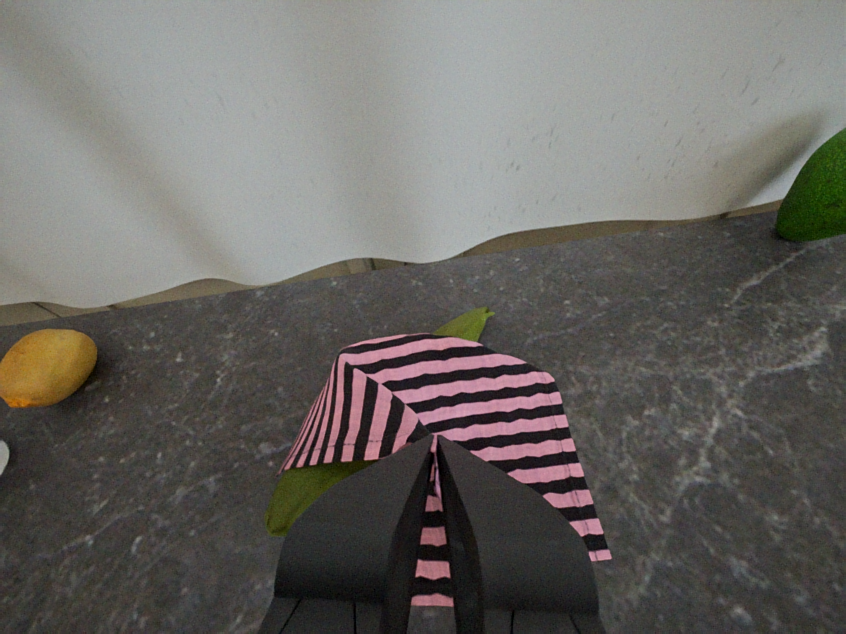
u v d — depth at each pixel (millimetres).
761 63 195
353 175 230
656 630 156
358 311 268
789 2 173
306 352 253
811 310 233
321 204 250
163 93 173
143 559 190
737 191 269
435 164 217
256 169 217
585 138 234
